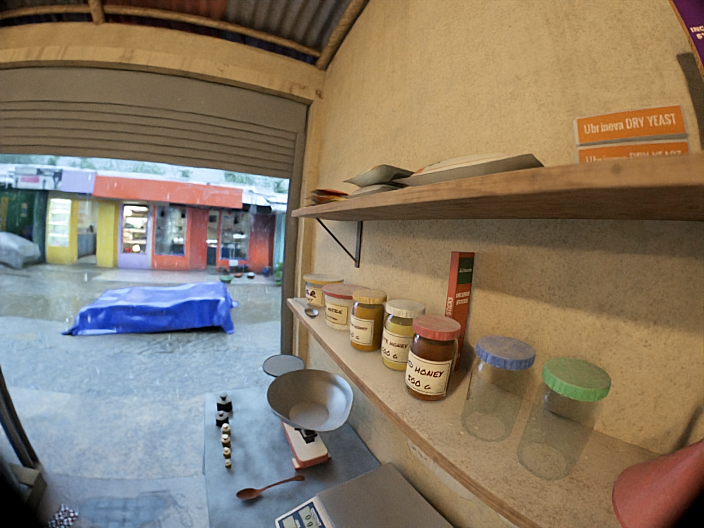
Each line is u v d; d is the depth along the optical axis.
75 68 0.600
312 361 1.125
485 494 0.156
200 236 6.910
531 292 0.323
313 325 0.603
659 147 0.112
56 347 1.512
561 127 0.284
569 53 0.253
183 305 2.834
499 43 0.360
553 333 0.285
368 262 0.736
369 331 0.471
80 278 3.869
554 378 0.176
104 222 5.197
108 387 1.376
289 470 0.529
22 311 1.752
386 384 0.364
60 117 0.614
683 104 0.129
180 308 2.799
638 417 0.154
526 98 0.329
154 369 1.868
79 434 0.802
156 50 0.768
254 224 7.793
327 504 0.366
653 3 0.116
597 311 0.235
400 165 0.626
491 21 0.367
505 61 0.355
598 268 0.241
